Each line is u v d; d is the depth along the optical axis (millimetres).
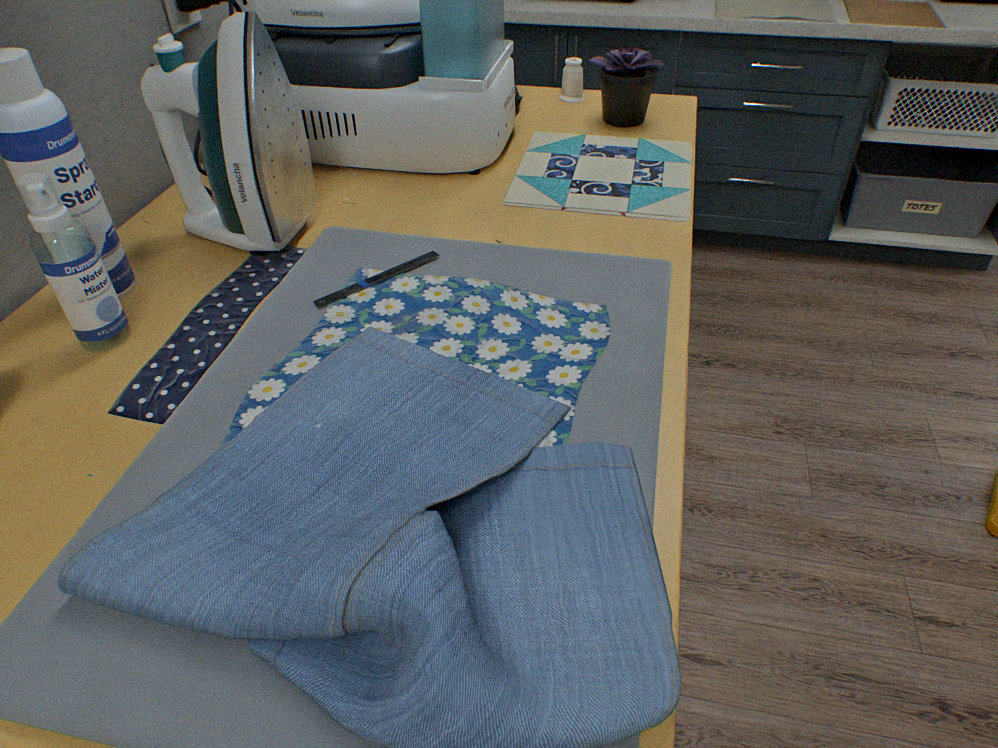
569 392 629
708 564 1558
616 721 396
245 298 768
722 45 2071
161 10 931
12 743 421
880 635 1427
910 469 1757
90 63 828
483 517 523
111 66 860
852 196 2360
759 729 1292
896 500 1685
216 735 412
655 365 659
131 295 776
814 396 1962
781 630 1438
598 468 554
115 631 462
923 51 2356
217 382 648
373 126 956
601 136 1079
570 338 688
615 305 731
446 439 580
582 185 955
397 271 779
